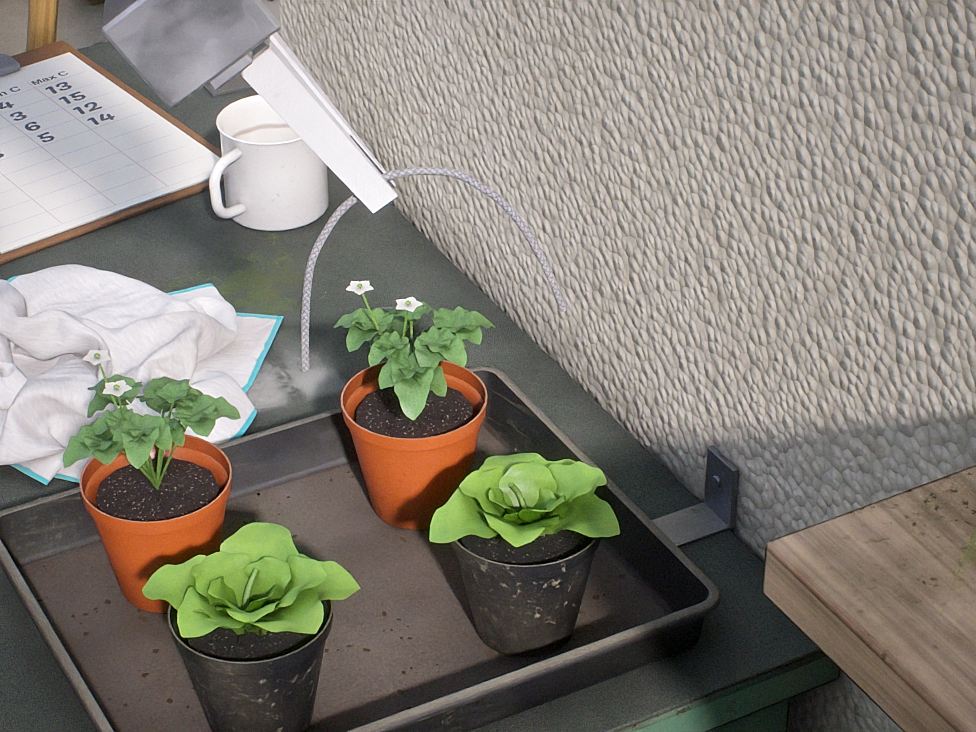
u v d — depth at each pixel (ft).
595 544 4.232
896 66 3.767
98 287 5.410
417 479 4.585
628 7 4.520
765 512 4.583
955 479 3.177
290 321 5.393
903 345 3.977
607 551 4.622
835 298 4.134
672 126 4.495
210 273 5.582
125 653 4.373
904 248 3.893
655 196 4.636
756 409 4.504
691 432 4.775
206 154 6.058
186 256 5.652
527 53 4.974
